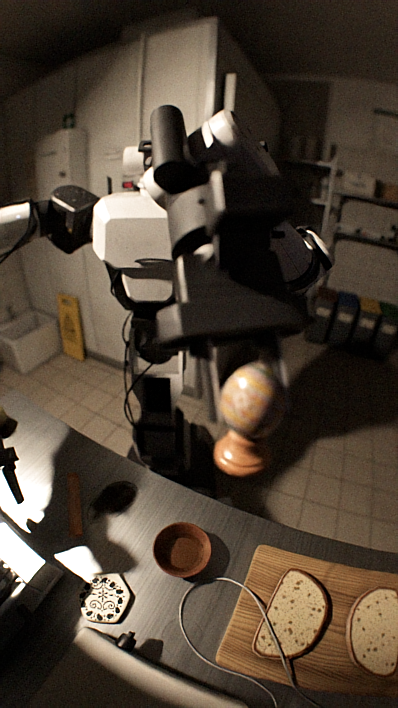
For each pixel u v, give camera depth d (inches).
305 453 61.10
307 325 8.05
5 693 4.86
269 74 77.11
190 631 10.09
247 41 55.23
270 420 6.39
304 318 7.65
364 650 7.69
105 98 45.66
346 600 10.71
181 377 31.37
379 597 10.17
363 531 42.83
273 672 7.64
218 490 52.43
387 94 64.43
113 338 80.17
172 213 8.42
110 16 40.44
